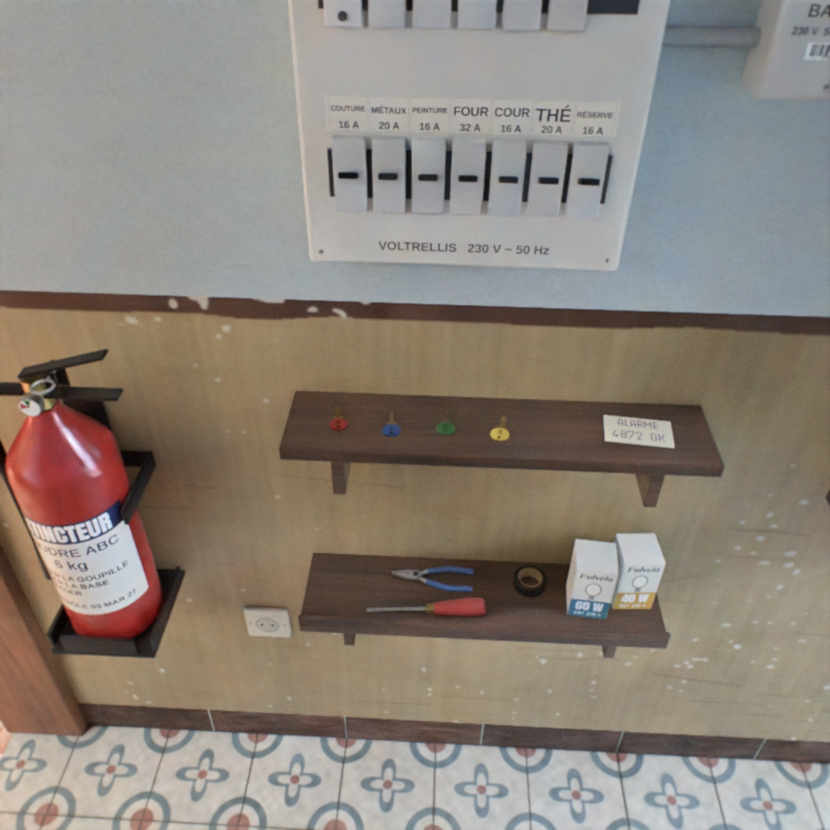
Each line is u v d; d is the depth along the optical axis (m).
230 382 1.103
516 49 0.742
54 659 1.566
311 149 0.814
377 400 1.087
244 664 1.552
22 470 1.021
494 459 0.997
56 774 1.646
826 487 1.170
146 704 1.669
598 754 1.689
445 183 0.824
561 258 0.878
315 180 0.835
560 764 1.670
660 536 1.256
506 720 1.634
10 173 0.922
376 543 1.303
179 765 1.663
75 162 0.909
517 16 0.713
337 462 1.055
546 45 0.739
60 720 1.669
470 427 1.042
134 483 1.139
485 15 0.714
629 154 0.800
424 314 1.015
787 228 0.915
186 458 1.201
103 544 1.110
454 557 1.315
